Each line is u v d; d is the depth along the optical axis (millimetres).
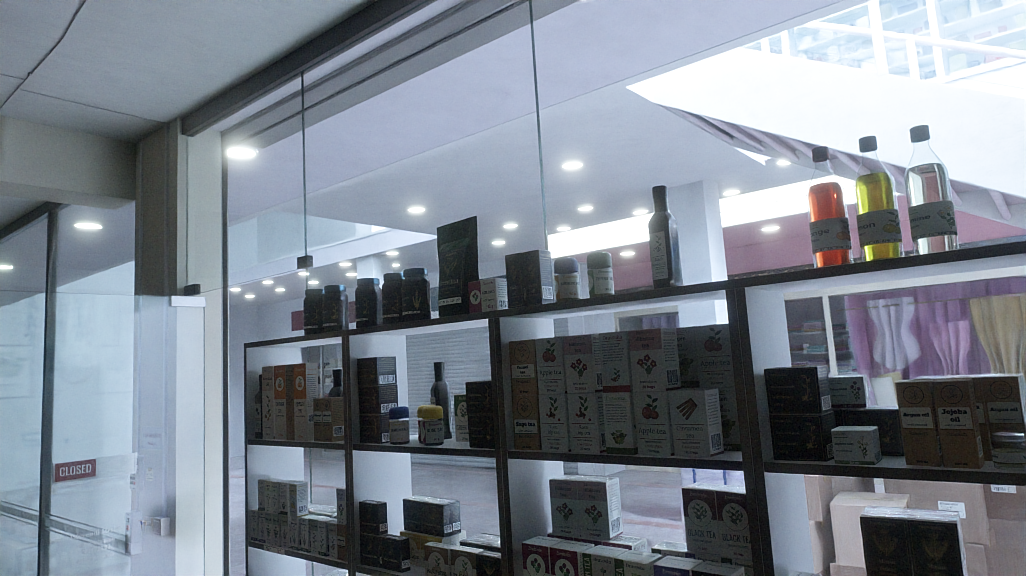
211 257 3382
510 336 1588
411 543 1817
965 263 1030
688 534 1360
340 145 3879
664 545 1412
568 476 1593
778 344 1301
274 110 3205
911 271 1099
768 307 1283
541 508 1596
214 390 3308
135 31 2508
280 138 3639
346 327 2043
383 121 3550
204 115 3199
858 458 1077
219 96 3113
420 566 1790
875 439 1088
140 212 3529
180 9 2379
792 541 1223
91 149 3473
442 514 1749
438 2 2398
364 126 3605
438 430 1718
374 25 2404
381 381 1871
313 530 2005
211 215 3410
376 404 1862
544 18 2592
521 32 2690
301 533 2038
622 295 1358
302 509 2060
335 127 3594
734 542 1293
